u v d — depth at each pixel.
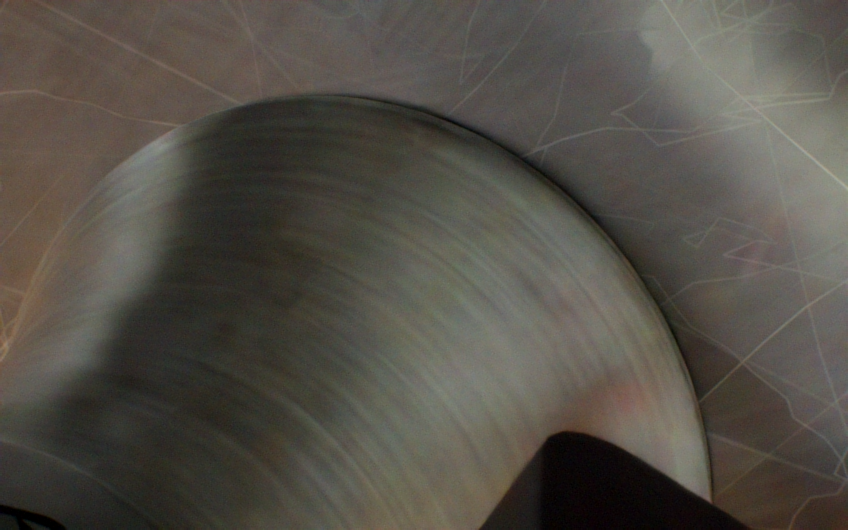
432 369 0.148
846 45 0.157
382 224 0.158
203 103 0.180
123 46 0.182
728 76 0.161
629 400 0.161
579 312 0.160
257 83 0.178
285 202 0.160
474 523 0.144
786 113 0.160
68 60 0.185
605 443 0.058
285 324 0.145
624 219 0.168
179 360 0.138
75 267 0.166
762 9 0.159
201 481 0.124
